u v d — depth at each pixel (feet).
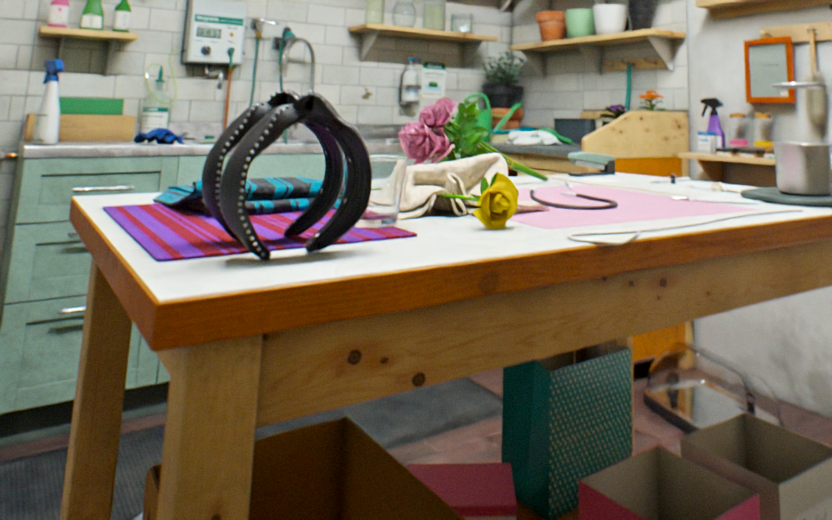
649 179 5.390
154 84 9.636
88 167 7.291
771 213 3.512
